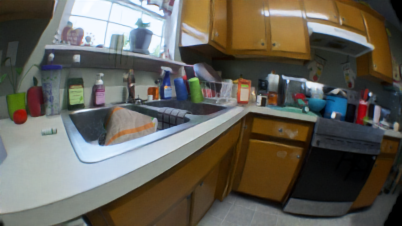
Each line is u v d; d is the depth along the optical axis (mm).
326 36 727
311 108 961
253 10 1083
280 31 989
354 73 763
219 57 1676
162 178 270
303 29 857
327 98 863
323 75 1029
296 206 723
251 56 1416
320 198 603
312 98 915
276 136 876
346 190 457
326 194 576
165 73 986
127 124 451
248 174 1014
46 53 355
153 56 850
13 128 156
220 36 1137
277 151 876
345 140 520
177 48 1166
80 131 477
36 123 251
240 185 1060
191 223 699
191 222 696
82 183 123
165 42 1138
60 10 336
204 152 425
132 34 735
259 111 916
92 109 529
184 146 290
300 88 944
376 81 526
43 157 133
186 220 667
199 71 988
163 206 279
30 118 272
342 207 441
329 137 601
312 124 732
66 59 440
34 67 313
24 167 83
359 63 653
